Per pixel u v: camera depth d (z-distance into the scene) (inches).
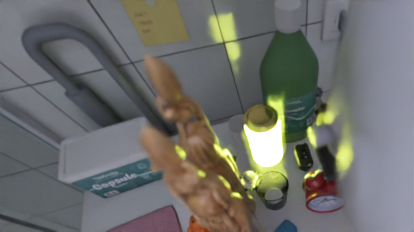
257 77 22.27
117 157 15.94
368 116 2.94
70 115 19.36
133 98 18.37
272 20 18.25
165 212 17.71
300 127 19.34
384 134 2.60
